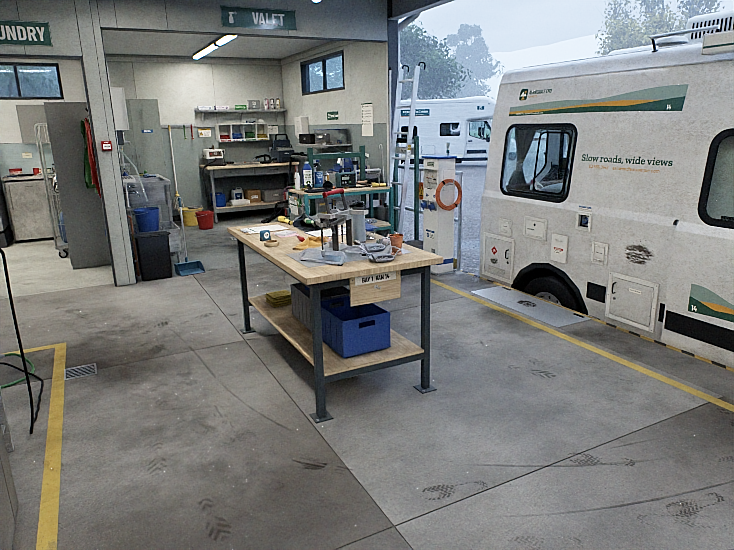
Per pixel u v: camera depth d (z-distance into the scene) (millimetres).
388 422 2865
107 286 5467
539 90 4795
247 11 5443
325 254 2908
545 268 4817
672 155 3717
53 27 4759
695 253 3496
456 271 5694
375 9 6043
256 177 9617
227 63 8946
